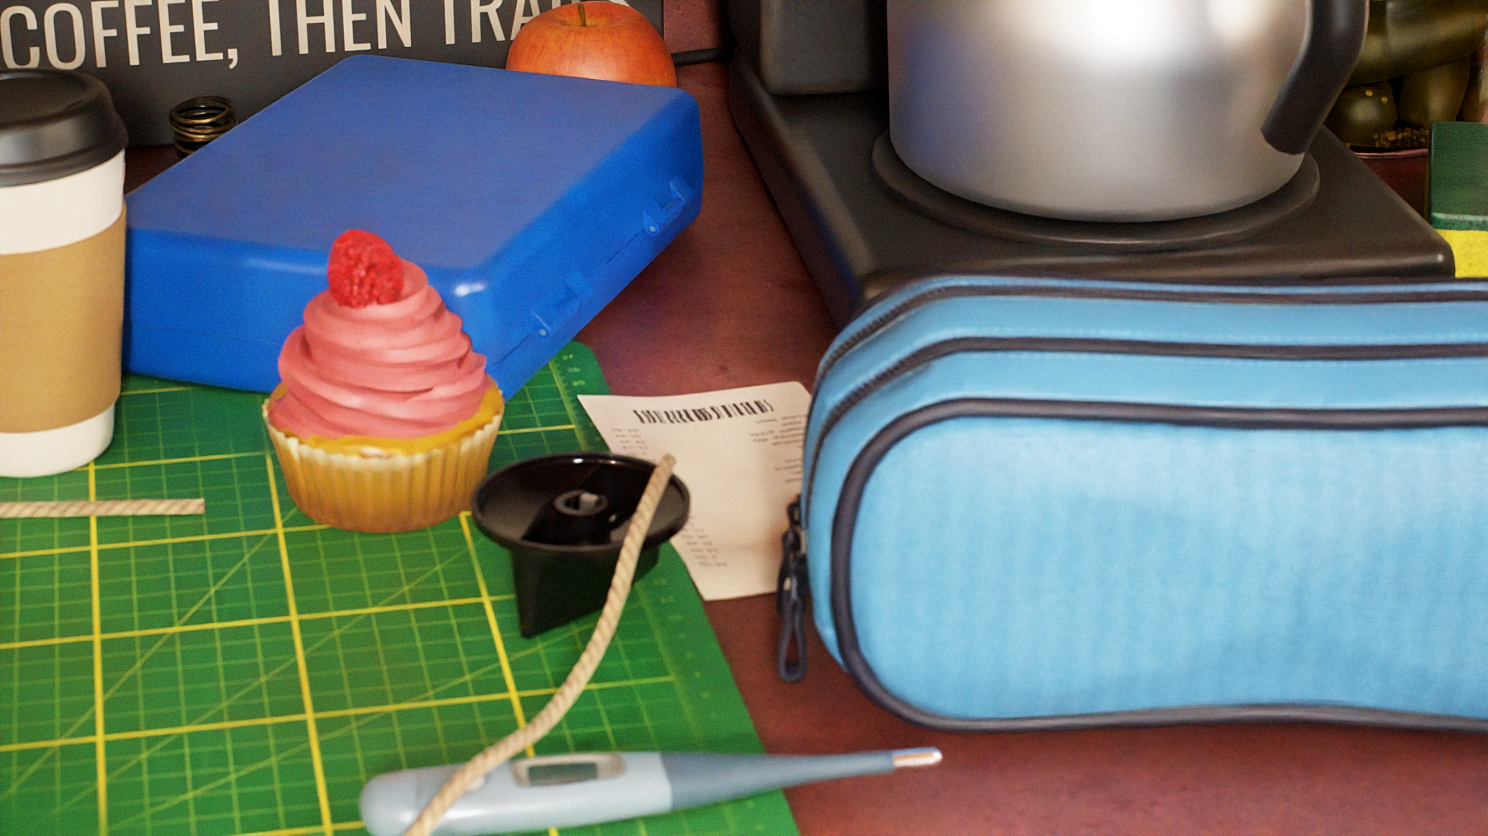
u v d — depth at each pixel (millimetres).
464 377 776
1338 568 660
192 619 734
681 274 957
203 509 785
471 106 960
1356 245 886
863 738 690
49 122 757
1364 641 669
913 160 912
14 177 754
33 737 681
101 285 787
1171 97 861
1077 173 873
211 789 661
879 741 688
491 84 983
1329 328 681
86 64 1045
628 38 1021
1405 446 654
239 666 712
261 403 853
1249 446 654
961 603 666
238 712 692
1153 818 659
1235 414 652
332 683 705
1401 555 659
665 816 652
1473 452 653
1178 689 679
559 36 1018
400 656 717
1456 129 1005
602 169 905
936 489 656
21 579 752
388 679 707
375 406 765
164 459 818
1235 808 663
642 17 1039
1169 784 672
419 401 769
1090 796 667
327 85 981
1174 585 662
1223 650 670
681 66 1159
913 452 655
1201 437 654
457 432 771
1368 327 681
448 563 762
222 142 924
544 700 698
